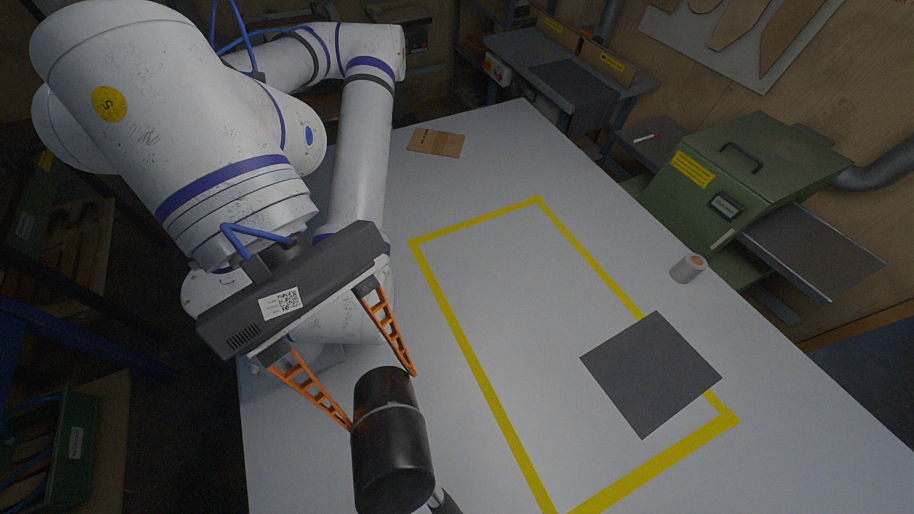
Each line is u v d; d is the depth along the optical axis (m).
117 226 2.170
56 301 1.382
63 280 1.259
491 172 1.219
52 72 0.199
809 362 0.832
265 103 0.286
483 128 1.379
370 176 0.679
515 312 0.890
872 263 1.073
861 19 1.089
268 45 0.586
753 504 0.660
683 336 0.863
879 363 1.766
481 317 0.879
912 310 1.196
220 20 2.041
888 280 1.237
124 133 0.204
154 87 0.204
